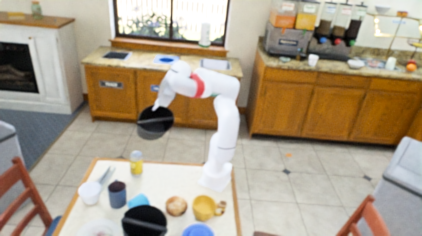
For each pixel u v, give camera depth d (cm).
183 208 123.4
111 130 308.3
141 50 324.5
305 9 266.0
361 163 297.3
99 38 323.0
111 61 285.2
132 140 295.8
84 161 260.8
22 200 132.2
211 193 137.8
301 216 227.3
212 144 130.7
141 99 299.2
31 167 247.3
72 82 325.1
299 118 299.5
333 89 282.5
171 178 144.3
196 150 290.9
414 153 177.2
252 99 323.6
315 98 287.6
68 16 311.5
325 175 274.8
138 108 306.7
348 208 239.6
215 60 316.8
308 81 278.6
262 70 281.8
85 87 353.2
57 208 212.6
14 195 200.0
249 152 296.2
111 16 313.8
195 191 138.0
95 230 113.5
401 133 309.4
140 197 121.2
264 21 311.9
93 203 123.5
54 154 265.5
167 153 282.2
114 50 315.8
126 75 286.9
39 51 292.6
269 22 296.8
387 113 295.3
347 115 297.3
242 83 348.3
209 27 315.4
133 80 288.6
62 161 258.1
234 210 129.8
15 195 200.7
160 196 133.1
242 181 256.7
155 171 147.8
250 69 339.3
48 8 307.6
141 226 101.9
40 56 295.2
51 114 325.3
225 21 323.0
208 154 286.9
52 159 259.2
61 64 300.9
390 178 179.8
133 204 118.4
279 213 228.0
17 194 201.9
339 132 307.7
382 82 278.3
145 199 121.2
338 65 283.1
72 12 309.4
